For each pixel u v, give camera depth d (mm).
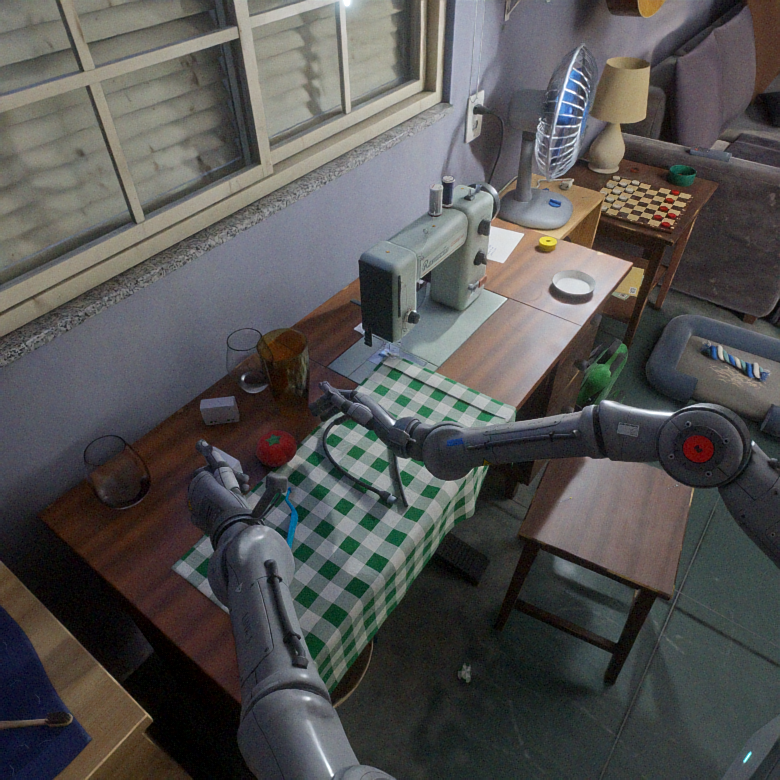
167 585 844
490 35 1494
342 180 1263
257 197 1118
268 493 689
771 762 518
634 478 1334
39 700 699
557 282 1360
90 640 1221
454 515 1030
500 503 1838
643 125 2373
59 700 698
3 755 659
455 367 1163
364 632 889
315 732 418
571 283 1357
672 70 2484
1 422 867
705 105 2313
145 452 1020
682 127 2325
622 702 1427
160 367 1069
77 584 1126
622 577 1168
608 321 2474
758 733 661
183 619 808
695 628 1552
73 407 956
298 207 1187
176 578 852
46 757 656
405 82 1458
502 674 1477
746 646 1517
